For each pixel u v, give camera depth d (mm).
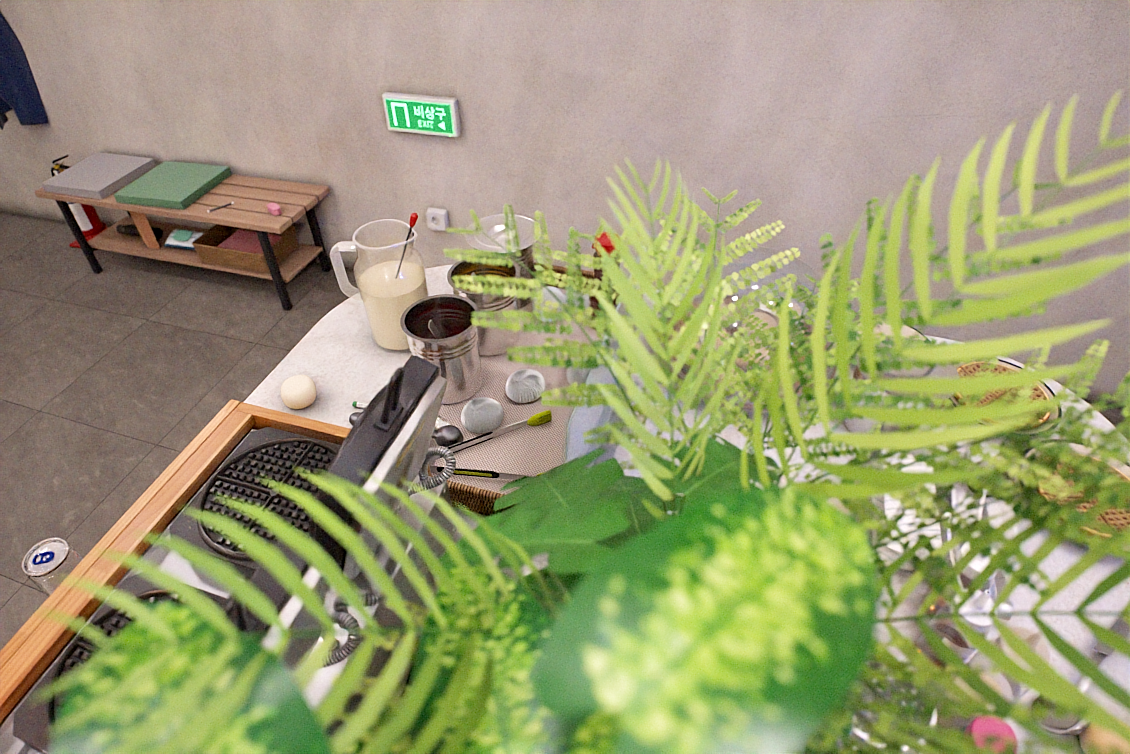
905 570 938
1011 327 2376
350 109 2606
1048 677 326
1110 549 328
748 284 676
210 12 2497
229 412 964
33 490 2188
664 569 218
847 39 1942
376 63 2444
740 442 1126
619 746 171
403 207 2849
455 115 2457
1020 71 1852
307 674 276
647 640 196
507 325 513
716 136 2256
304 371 1272
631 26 2103
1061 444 410
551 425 1150
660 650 195
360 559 322
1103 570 927
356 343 1333
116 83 2857
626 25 2105
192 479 872
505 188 2639
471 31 2264
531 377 1186
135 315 2926
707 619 208
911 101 1998
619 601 203
